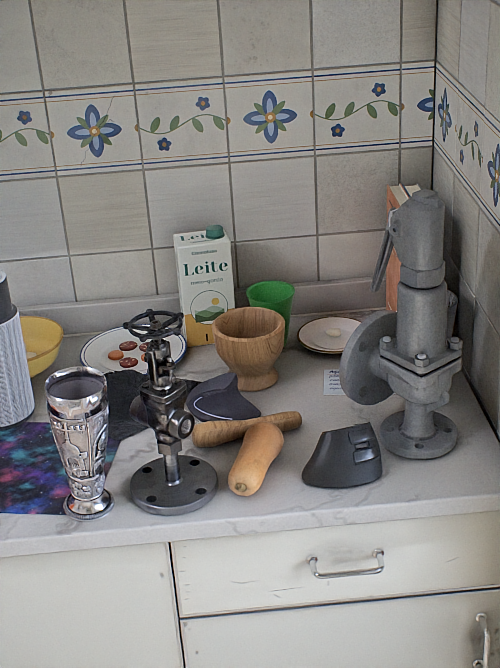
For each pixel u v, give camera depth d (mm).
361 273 1885
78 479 1368
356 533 1432
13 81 1671
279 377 1701
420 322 1389
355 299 1886
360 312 1891
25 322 1817
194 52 1671
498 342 1482
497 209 1429
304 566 1454
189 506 1390
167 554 1424
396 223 1360
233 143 1749
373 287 1482
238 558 1438
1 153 1727
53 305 1857
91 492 1385
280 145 1757
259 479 1406
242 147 1754
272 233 1834
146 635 1495
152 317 1340
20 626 1468
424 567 1472
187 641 1506
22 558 1410
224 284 1765
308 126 1745
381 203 1822
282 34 1668
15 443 1569
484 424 1544
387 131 1759
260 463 1420
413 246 1349
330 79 1709
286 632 1512
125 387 1627
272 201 1805
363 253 1866
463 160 1588
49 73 1670
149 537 1383
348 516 1392
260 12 1648
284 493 1423
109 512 1407
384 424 1531
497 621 1534
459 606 1513
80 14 1629
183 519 1386
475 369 1626
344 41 1680
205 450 1527
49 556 1411
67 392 1363
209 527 1383
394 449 1482
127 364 1749
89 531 1375
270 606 1485
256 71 1693
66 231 1804
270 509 1394
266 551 1436
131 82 1687
